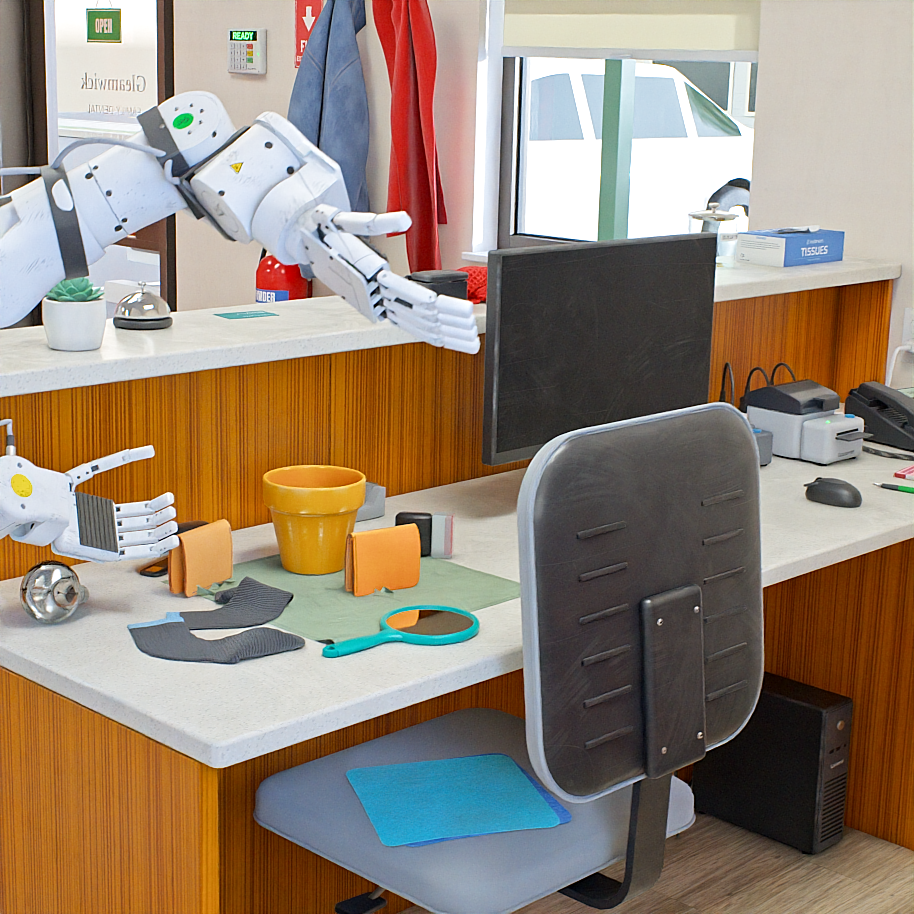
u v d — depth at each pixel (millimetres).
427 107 4366
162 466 2501
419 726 2600
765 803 3308
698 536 2157
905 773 3279
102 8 5677
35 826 2093
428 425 2877
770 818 3305
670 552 2119
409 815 2279
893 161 3601
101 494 2434
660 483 2096
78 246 1573
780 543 2619
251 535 2588
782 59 3753
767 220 3839
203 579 2301
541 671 1987
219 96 5127
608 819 2300
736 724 2253
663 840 2216
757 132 3825
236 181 1524
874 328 3644
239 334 2467
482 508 2778
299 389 2662
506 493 2878
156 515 2191
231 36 5006
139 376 2274
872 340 3652
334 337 2505
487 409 2612
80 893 2041
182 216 5337
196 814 1847
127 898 1969
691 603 2128
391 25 4426
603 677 2046
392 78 4467
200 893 1864
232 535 2585
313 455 2706
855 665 3323
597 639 2033
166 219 5392
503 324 2582
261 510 2650
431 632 2144
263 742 1849
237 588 2255
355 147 4601
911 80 3546
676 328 2886
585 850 2240
